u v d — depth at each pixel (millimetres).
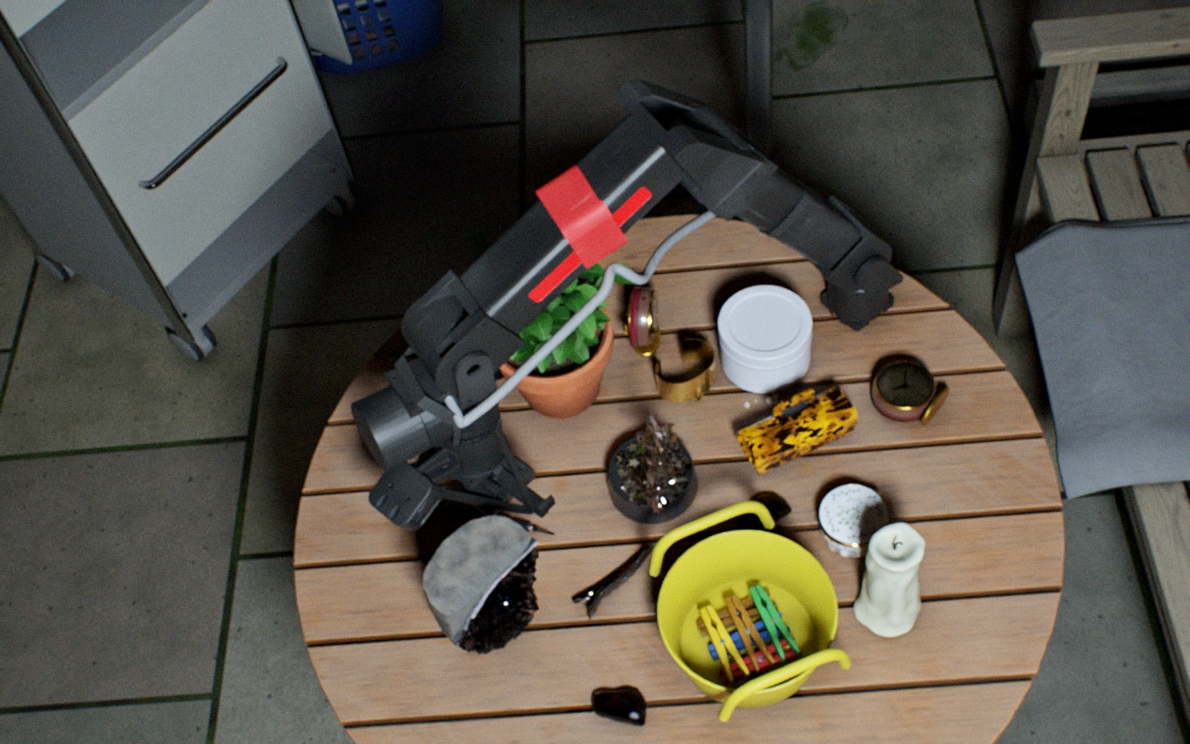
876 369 1356
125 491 2218
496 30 2768
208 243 2206
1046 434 2122
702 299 1425
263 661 2026
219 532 2158
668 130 1090
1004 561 1226
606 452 1330
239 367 2341
